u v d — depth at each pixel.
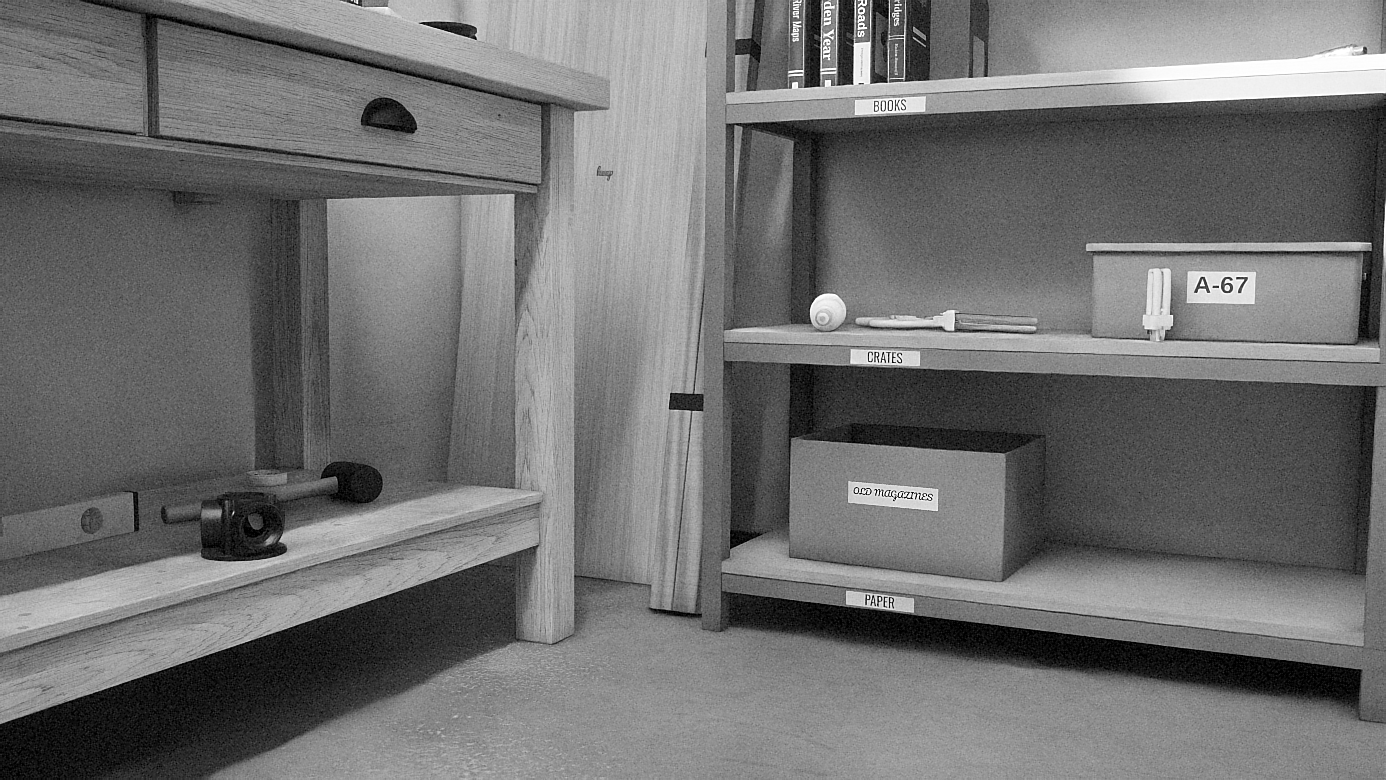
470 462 2.620
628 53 2.542
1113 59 2.180
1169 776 1.498
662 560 2.221
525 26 2.656
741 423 2.536
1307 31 2.046
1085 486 2.253
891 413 2.399
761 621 2.173
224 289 2.196
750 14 2.297
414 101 1.673
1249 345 1.721
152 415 2.069
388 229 2.579
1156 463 2.197
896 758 1.552
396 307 2.613
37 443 1.881
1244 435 2.132
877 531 2.045
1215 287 1.803
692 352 2.252
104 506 1.617
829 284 2.435
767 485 2.521
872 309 2.401
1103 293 1.871
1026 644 2.045
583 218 2.554
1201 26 2.115
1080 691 1.810
